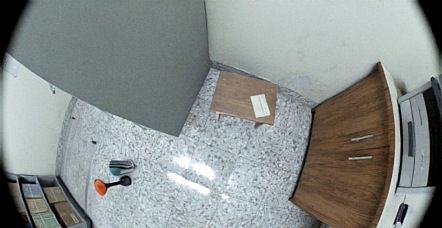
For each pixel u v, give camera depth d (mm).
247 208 779
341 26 305
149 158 857
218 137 915
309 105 975
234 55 827
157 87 458
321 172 579
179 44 476
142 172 824
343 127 525
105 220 641
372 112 328
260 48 679
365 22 201
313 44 481
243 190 817
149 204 756
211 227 730
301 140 917
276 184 828
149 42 314
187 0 360
